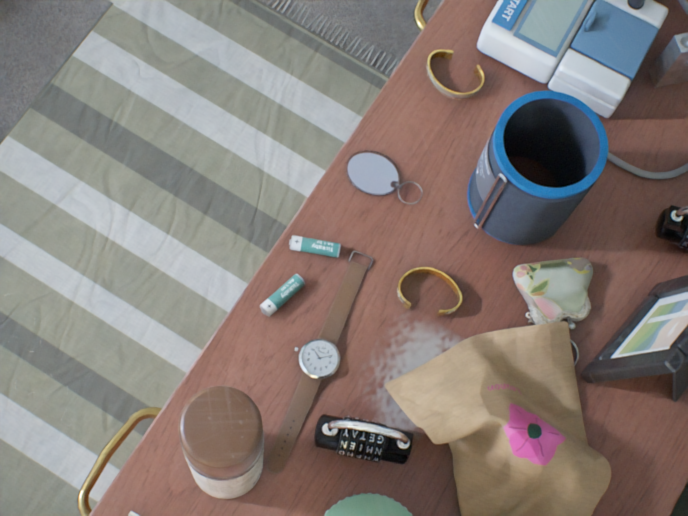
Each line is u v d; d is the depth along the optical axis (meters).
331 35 2.179
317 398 1.097
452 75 1.211
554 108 1.074
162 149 2.079
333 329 1.113
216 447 0.862
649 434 1.109
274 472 1.070
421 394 1.078
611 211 1.177
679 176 1.194
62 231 2.019
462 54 1.220
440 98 1.202
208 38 2.153
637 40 1.180
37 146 2.064
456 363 1.095
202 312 1.992
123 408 1.932
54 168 2.053
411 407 1.073
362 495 0.995
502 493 1.052
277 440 1.079
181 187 2.059
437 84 1.197
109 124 2.086
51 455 1.901
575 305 1.131
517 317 1.135
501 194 1.063
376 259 1.143
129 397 1.939
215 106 2.112
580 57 1.169
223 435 0.865
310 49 2.161
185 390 1.090
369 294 1.132
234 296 2.005
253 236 2.041
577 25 1.183
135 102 2.103
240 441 0.864
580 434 1.102
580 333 1.135
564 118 1.083
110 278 1.999
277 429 1.085
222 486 0.964
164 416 1.082
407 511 0.993
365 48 2.176
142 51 2.135
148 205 2.045
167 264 2.014
